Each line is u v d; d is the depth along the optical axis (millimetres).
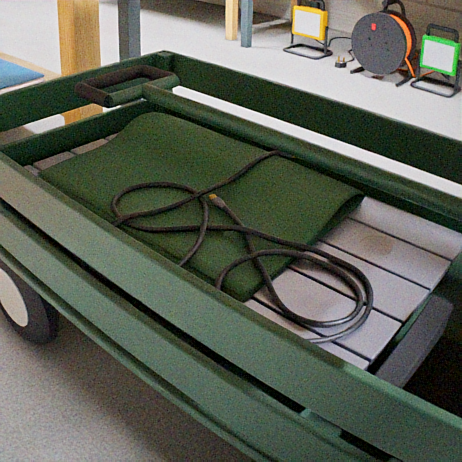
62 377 785
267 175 777
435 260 621
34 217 637
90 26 1299
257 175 783
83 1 1266
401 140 744
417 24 2373
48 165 899
